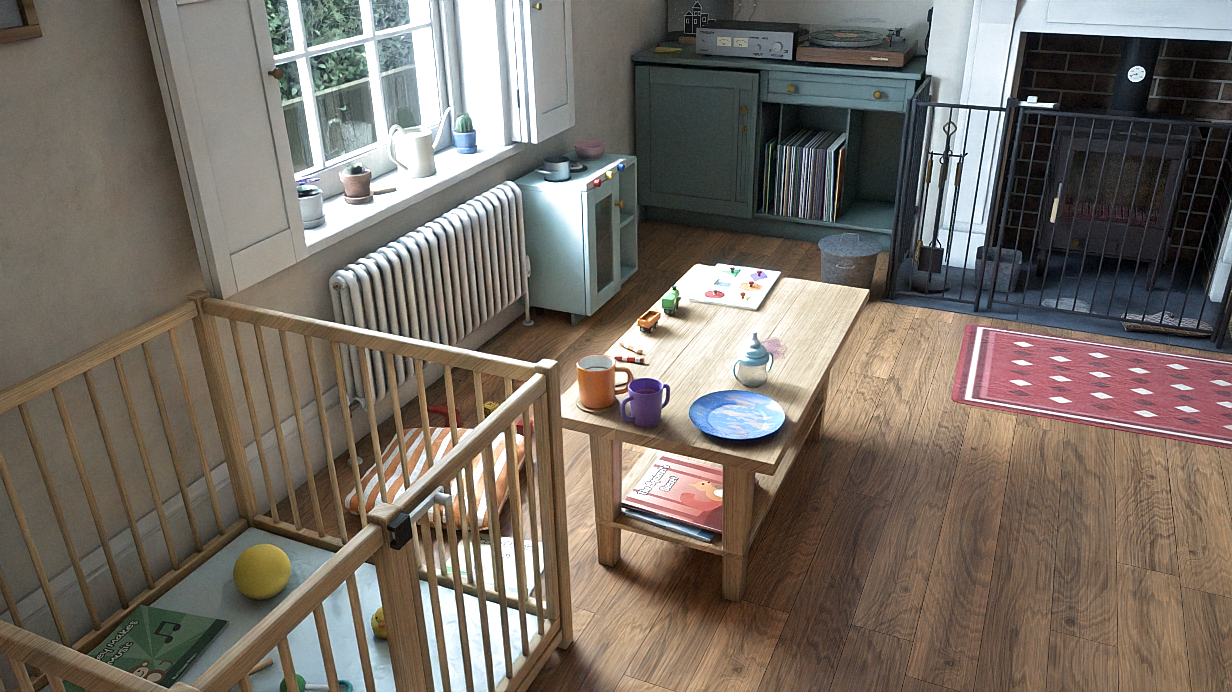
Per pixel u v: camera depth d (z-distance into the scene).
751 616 2.157
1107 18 3.410
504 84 3.259
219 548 2.282
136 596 2.184
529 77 3.228
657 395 1.997
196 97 1.983
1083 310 3.590
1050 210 3.727
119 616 2.048
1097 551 2.344
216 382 2.179
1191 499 2.530
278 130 2.205
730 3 4.312
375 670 1.919
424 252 2.810
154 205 2.075
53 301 1.897
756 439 1.984
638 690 1.967
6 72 1.737
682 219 4.514
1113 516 2.469
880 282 3.871
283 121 2.215
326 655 1.308
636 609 2.182
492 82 3.256
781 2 4.266
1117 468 2.664
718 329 2.458
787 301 2.610
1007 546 2.366
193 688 1.082
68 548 1.912
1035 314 3.566
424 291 3.064
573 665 2.031
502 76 3.240
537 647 1.943
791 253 4.174
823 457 2.732
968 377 3.136
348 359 2.674
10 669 1.924
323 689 1.854
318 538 2.280
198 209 2.046
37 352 1.885
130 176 2.009
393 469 2.538
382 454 2.637
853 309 2.557
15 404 1.749
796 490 2.590
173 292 2.161
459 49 3.255
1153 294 3.716
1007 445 2.776
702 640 2.092
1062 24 3.481
